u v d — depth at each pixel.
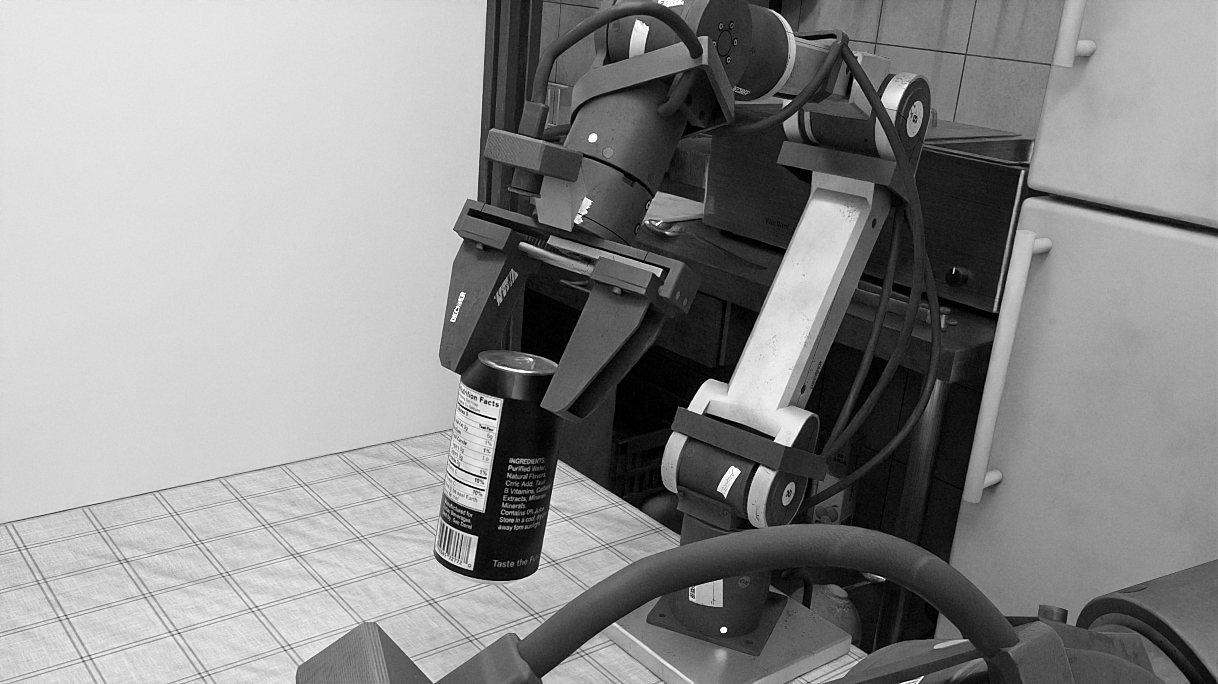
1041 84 1.934
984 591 1.459
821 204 0.857
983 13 1.997
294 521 0.994
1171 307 1.229
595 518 1.048
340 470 1.099
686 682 0.793
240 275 1.015
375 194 1.076
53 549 0.918
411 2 1.041
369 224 1.081
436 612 0.876
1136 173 1.238
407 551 0.961
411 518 1.018
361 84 1.034
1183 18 1.180
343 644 0.187
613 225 0.596
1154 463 1.267
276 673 0.787
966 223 1.537
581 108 0.617
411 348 1.154
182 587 0.880
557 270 2.004
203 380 1.023
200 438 1.038
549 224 0.598
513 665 0.185
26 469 0.948
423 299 1.145
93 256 0.931
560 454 1.650
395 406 1.163
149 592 0.870
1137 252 1.248
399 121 1.069
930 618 1.958
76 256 0.923
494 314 0.626
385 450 1.151
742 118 1.823
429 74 1.074
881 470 2.307
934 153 1.560
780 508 0.805
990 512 1.436
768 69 0.673
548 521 1.035
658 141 0.604
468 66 1.098
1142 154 1.230
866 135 0.808
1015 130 1.981
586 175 0.594
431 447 1.168
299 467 1.097
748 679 0.799
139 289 0.962
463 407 0.594
